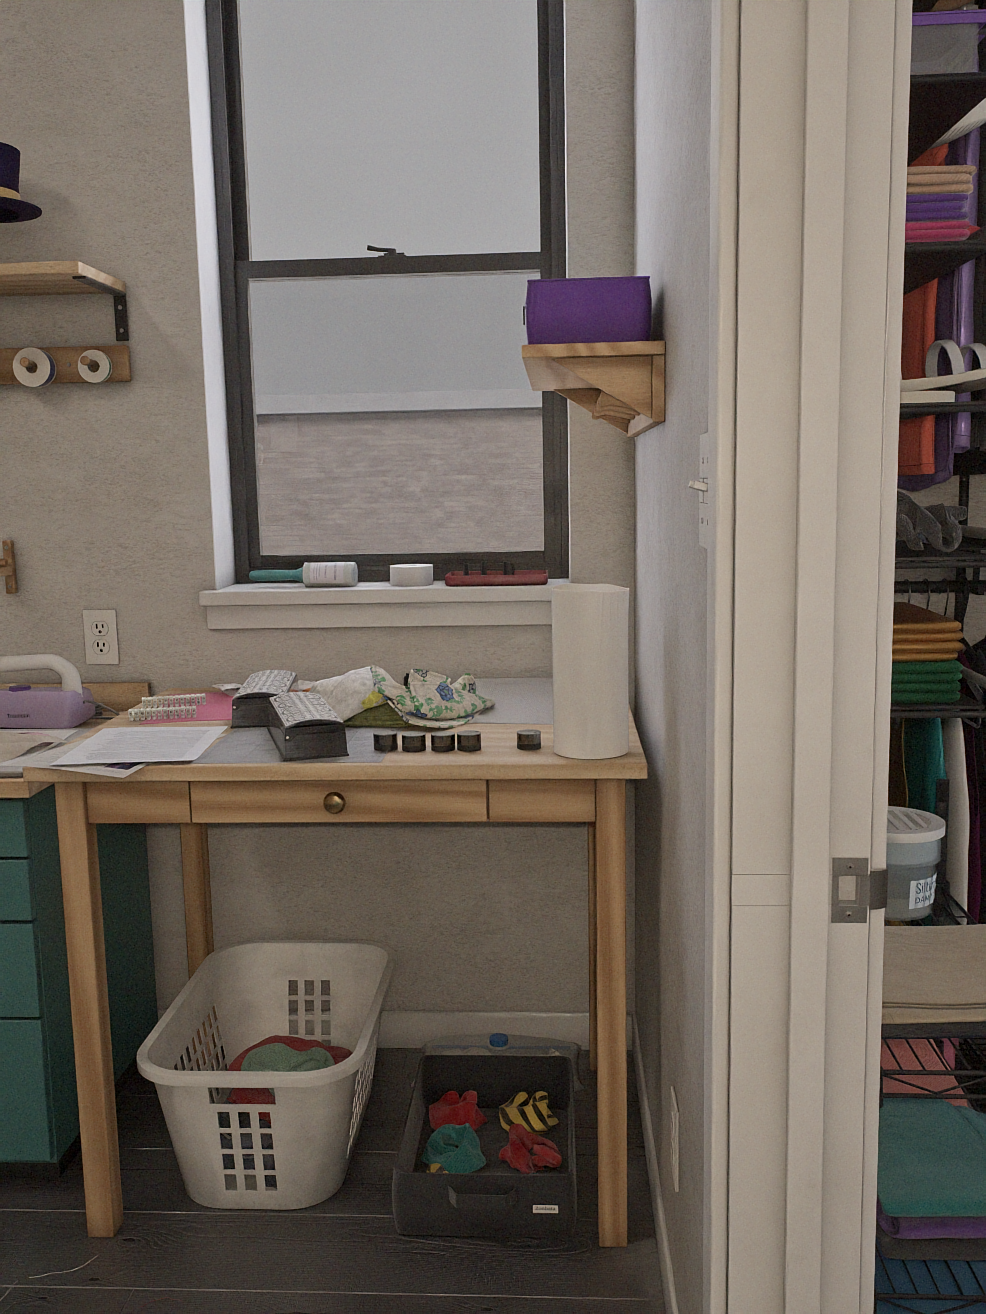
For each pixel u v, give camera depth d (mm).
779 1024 1082
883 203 973
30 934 1997
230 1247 1934
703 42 1206
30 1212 2040
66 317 2416
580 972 2556
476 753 1837
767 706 1040
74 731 2251
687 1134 1489
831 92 952
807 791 1037
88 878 1875
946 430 1933
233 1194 2024
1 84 2357
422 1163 2151
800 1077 1076
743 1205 1111
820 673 1021
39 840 2020
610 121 2298
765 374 999
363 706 2055
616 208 2321
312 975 2490
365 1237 1952
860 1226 1107
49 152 2370
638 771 1754
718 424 1014
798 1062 1074
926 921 2025
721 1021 1092
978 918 2054
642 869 2278
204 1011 2323
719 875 1071
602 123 2299
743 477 1013
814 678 1022
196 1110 1978
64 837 1866
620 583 2428
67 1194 2089
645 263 2024
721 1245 1124
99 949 1913
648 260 1957
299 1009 2491
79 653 2519
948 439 1893
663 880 1801
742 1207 1111
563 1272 1856
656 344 1658
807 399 988
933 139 1434
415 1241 1939
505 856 2528
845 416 1000
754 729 1044
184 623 2496
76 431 2450
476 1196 1905
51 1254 1927
